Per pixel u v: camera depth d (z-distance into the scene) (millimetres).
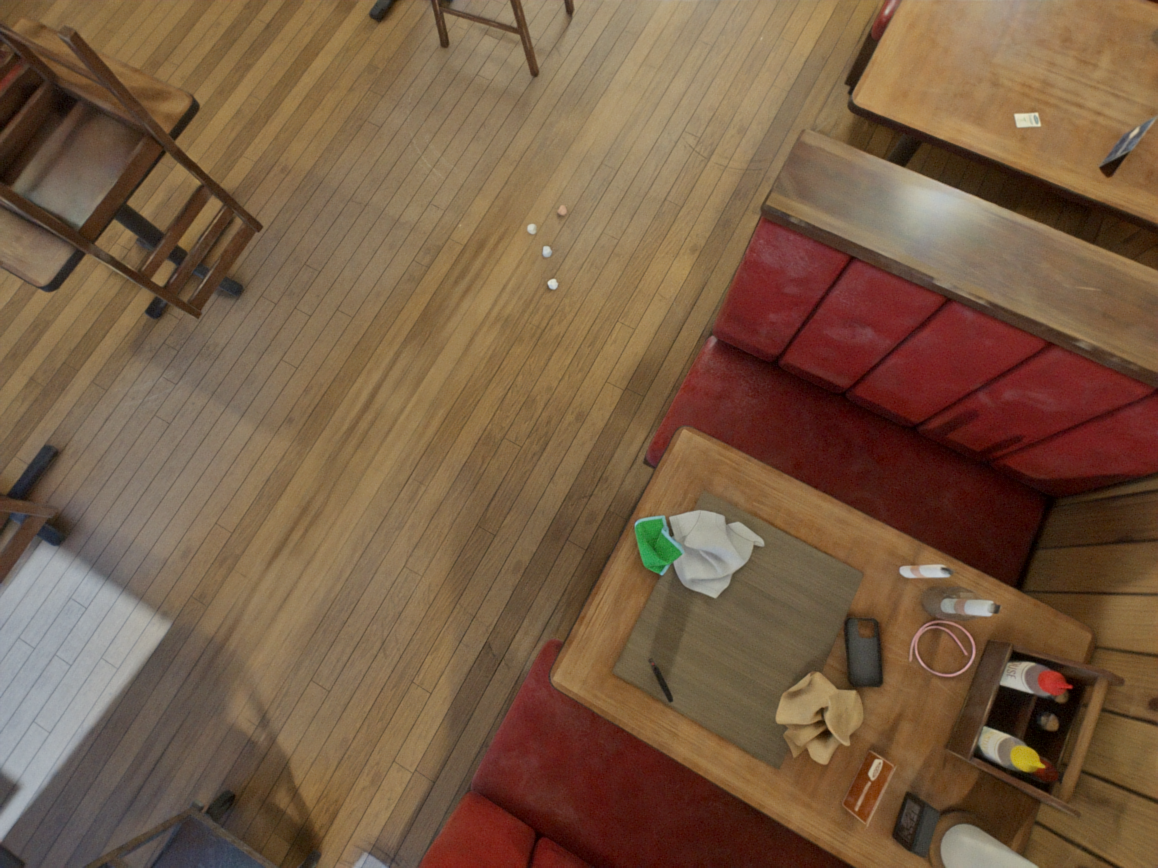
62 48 1927
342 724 2113
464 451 2327
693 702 1383
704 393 1871
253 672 2168
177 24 2893
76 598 2260
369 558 2246
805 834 1313
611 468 2286
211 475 2350
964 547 1725
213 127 2741
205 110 2765
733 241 2488
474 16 2566
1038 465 1626
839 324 1533
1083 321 1227
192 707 2149
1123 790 1157
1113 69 1734
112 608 2245
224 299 2530
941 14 1806
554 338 2422
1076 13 1785
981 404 1527
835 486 1782
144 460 2378
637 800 1607
